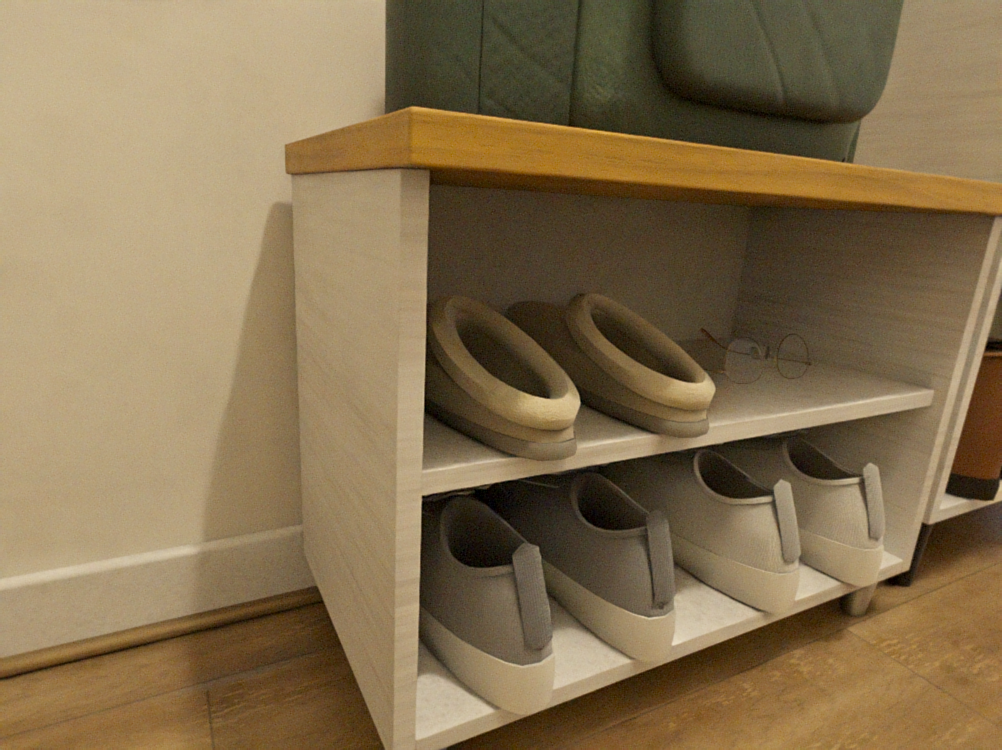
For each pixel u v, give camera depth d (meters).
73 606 0.563
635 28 0.368
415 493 0.361
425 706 0.441
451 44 0.366
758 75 0.391
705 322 0.822
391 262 0.330
